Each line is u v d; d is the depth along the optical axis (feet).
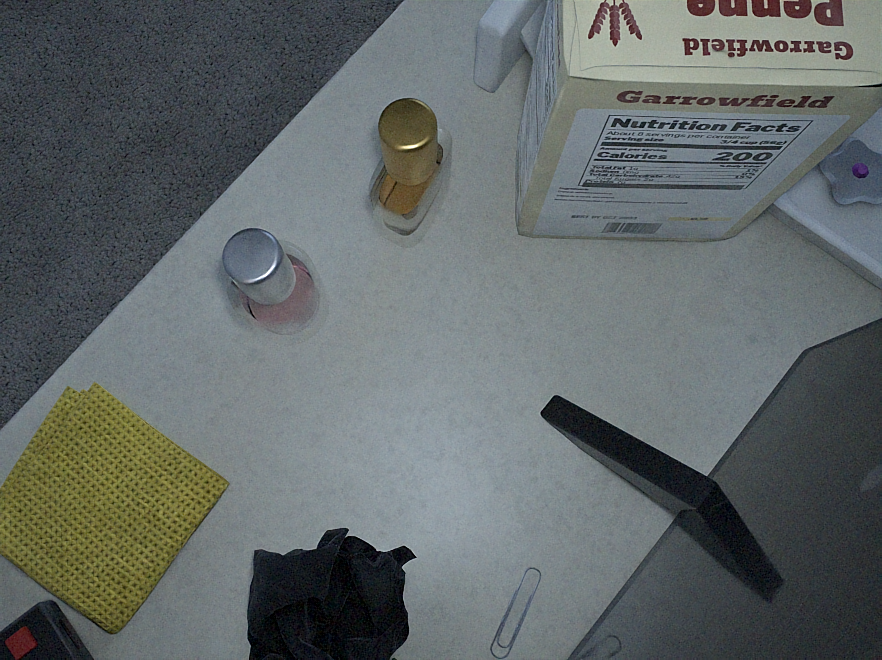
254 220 1.583
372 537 1.470
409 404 1.516
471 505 1.481
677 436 1.506
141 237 4.447
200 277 1.561
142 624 1.439
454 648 1.434
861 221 1.560
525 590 1.453
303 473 1.491
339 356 1.532
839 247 1.503
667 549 1.204
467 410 1.514
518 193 1.507
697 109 1.048
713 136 1.120
